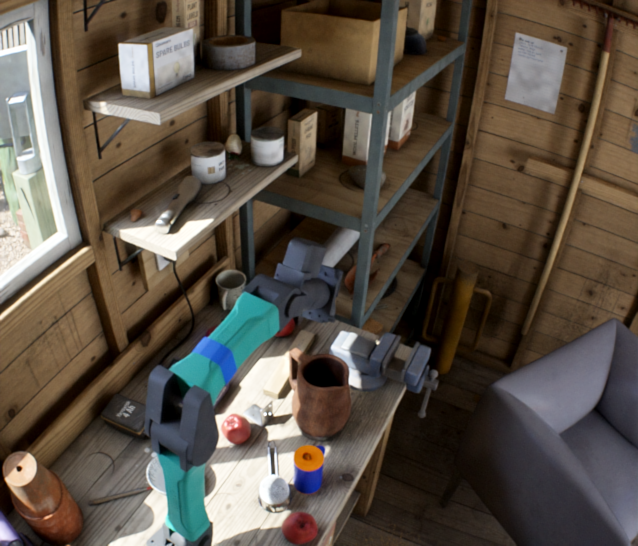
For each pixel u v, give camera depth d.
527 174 1.971
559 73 1.682
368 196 1.294
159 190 1.138
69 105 0.836
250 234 1.568
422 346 1.237
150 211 1.069
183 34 0.863
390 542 1.812
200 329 1.405
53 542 0.864
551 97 1.749
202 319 1.436
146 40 0.812
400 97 1.228
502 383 1.503
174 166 1.257
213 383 0.691
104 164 1.033
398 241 1.883
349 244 1.733
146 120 0.815
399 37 1.336
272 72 1.264
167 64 0.856
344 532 1.842
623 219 1.855
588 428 1.648
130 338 1.306
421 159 1.642
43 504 0.805
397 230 1.938
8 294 0.871
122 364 1.201
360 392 1.268
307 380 1.158
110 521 0.946
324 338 1.406
